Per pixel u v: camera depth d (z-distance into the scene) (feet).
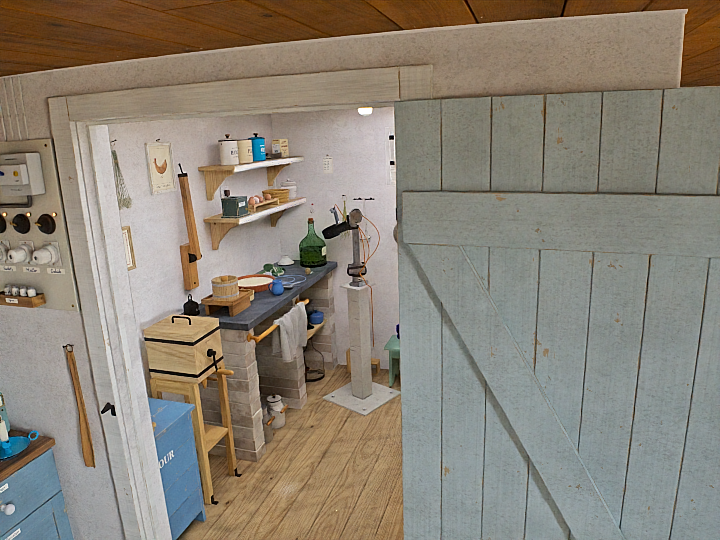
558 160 3.224
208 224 10.298
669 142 2.967
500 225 3.390
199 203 9.988
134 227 8.329
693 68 6.480
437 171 3.531
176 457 7.431
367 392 11.814
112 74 4.335
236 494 8.769
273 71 3.912
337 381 12.718
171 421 7.254
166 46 3.749
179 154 9.342
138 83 4.281
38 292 5.109
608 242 3.163
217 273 10.659
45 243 4.906
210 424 9.744
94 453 5.537
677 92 2.893
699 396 3.222
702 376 3.188
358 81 3.668
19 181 4.557
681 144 2.946
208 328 8.286
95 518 5.806
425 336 3.852
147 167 8.530
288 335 9.872
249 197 11.771
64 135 4.552
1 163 4.665
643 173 3.058
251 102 3.946
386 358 13.201
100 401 5.207
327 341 13.163
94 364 5.106
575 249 3.246
